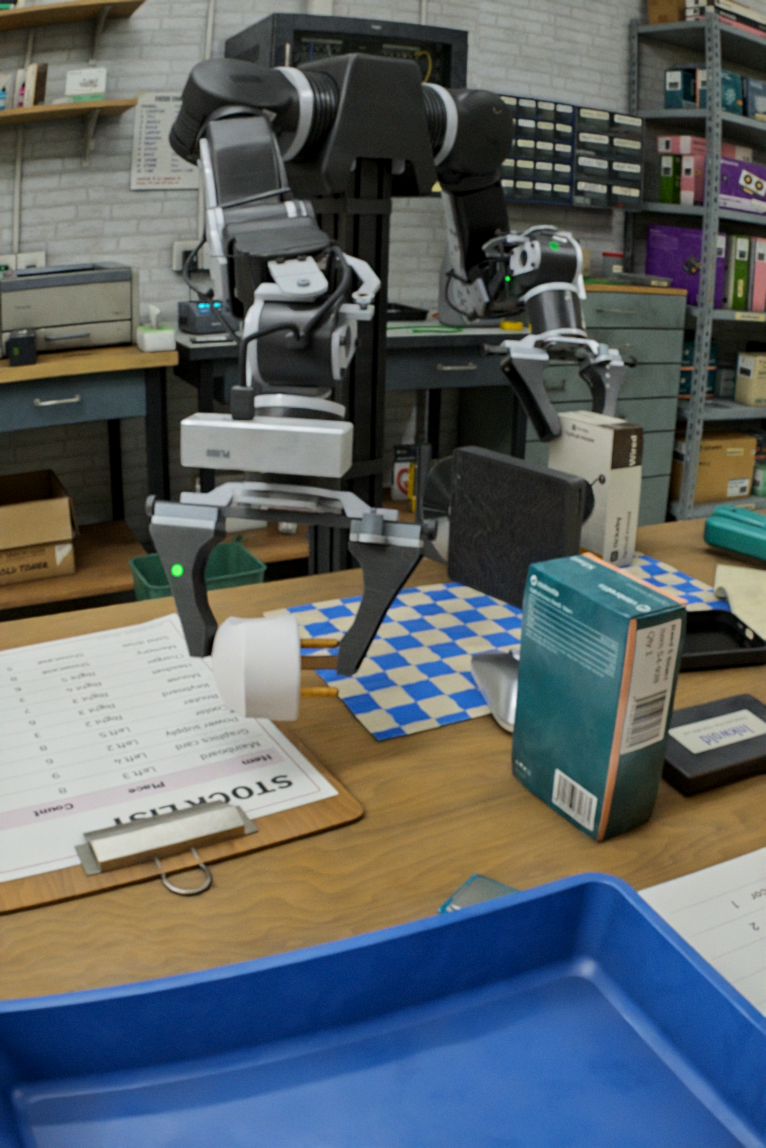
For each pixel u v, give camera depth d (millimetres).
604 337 2894
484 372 2555
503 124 1013
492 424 3040
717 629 785
